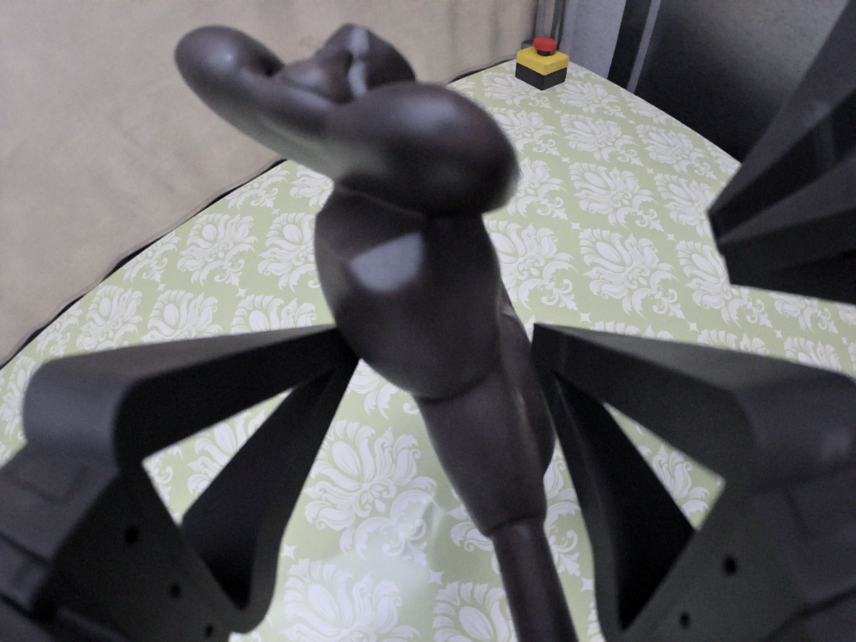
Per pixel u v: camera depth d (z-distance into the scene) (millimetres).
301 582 297
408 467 346
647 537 55
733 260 52
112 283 472
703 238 459
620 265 442
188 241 497
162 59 349
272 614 282
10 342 410
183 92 395
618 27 771
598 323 406
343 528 320
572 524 312
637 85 879
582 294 425
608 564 56
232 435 364
